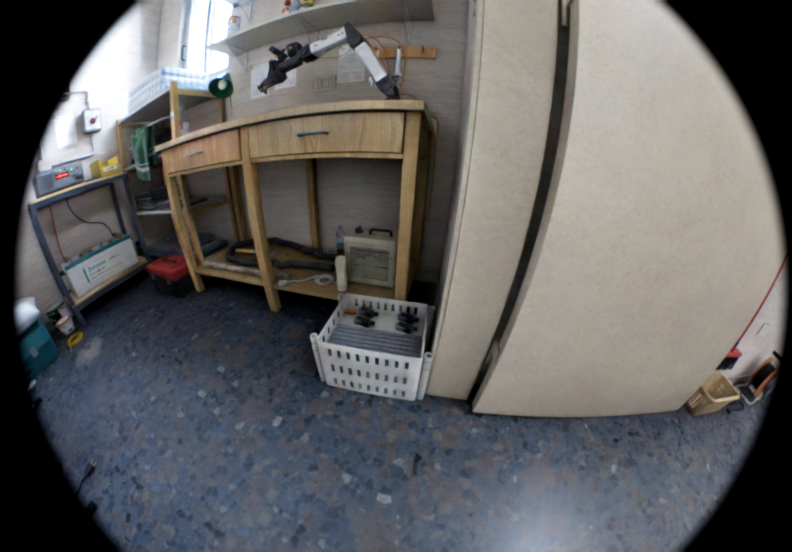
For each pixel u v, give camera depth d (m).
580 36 0.197
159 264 1.046
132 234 1.174
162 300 1.025
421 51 0.796
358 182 1.200
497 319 0.551
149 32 0.619
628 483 0.393
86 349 0.579
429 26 0.732
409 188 0.684
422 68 0.854
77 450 0.249
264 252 0.913
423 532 0.381
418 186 1.115
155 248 1.258
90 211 0.784
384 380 0.689
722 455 0.304
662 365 0.464
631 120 0.241
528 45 0.260
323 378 0.752
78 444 0.265
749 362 0.473
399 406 0.702
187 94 0.761
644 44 0.159
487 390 0.615
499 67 0.295
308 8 0.589
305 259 1.248
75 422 0.312
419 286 1.368
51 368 0.395
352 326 0.790
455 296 0.541
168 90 0.663
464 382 0.686
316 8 0.589
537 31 0.240
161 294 1.074
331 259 1.231
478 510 0.424
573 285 0.418
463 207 0.444
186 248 1.001
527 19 0.232
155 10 0.536
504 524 0.384
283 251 1.332
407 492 0.470
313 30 0.769
